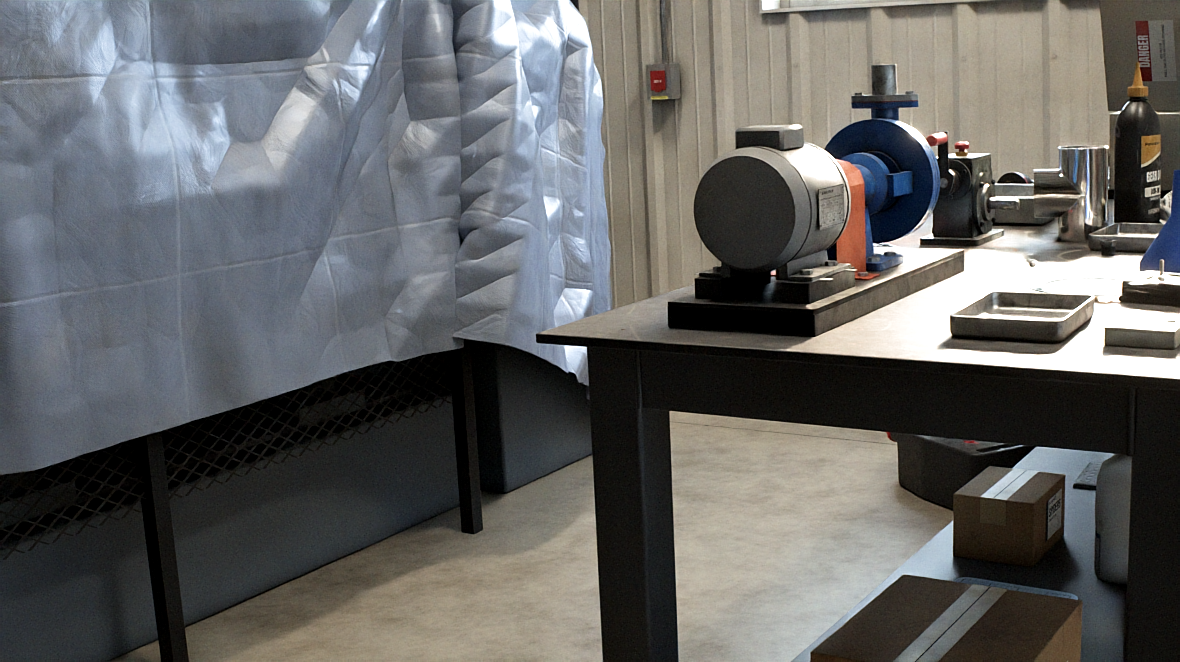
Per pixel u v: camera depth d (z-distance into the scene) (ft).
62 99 8.090
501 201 10.995
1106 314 5.147
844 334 5.017
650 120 17.613
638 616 5.487
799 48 16.368
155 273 8.776
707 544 11.462
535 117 12.904
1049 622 5.765
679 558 11.169
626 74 17.748
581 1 17.859
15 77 7.821
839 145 6.205
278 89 9.643
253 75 9.477
